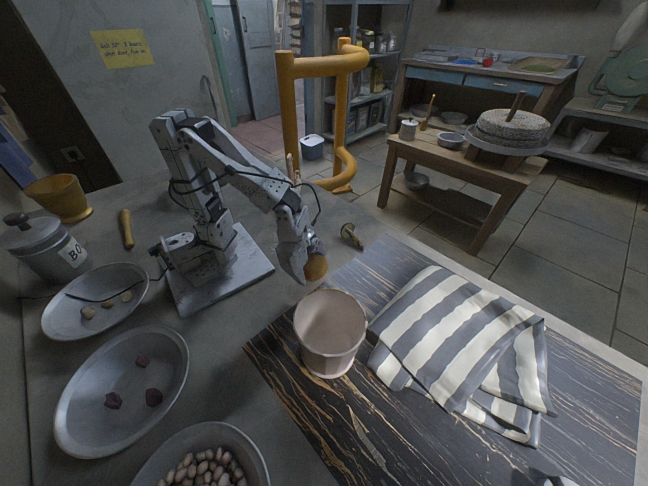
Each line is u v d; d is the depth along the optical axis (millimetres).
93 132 1150
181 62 1244
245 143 3021
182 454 251
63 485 249
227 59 3038
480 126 1318
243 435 251
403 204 2063
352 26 2046
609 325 1268
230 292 411
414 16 2927
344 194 2176
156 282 435
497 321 359
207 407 298
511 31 2412
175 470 245
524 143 1222
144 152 1328
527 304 399
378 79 2744
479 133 1327
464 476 252
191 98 1352
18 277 452
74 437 255
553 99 2364
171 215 577
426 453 265
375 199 2119
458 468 256
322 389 310
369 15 2547
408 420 286
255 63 3186
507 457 262
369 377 320
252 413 293
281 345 351
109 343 323
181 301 396
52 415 293
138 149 1303
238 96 3350
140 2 1047
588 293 1410
